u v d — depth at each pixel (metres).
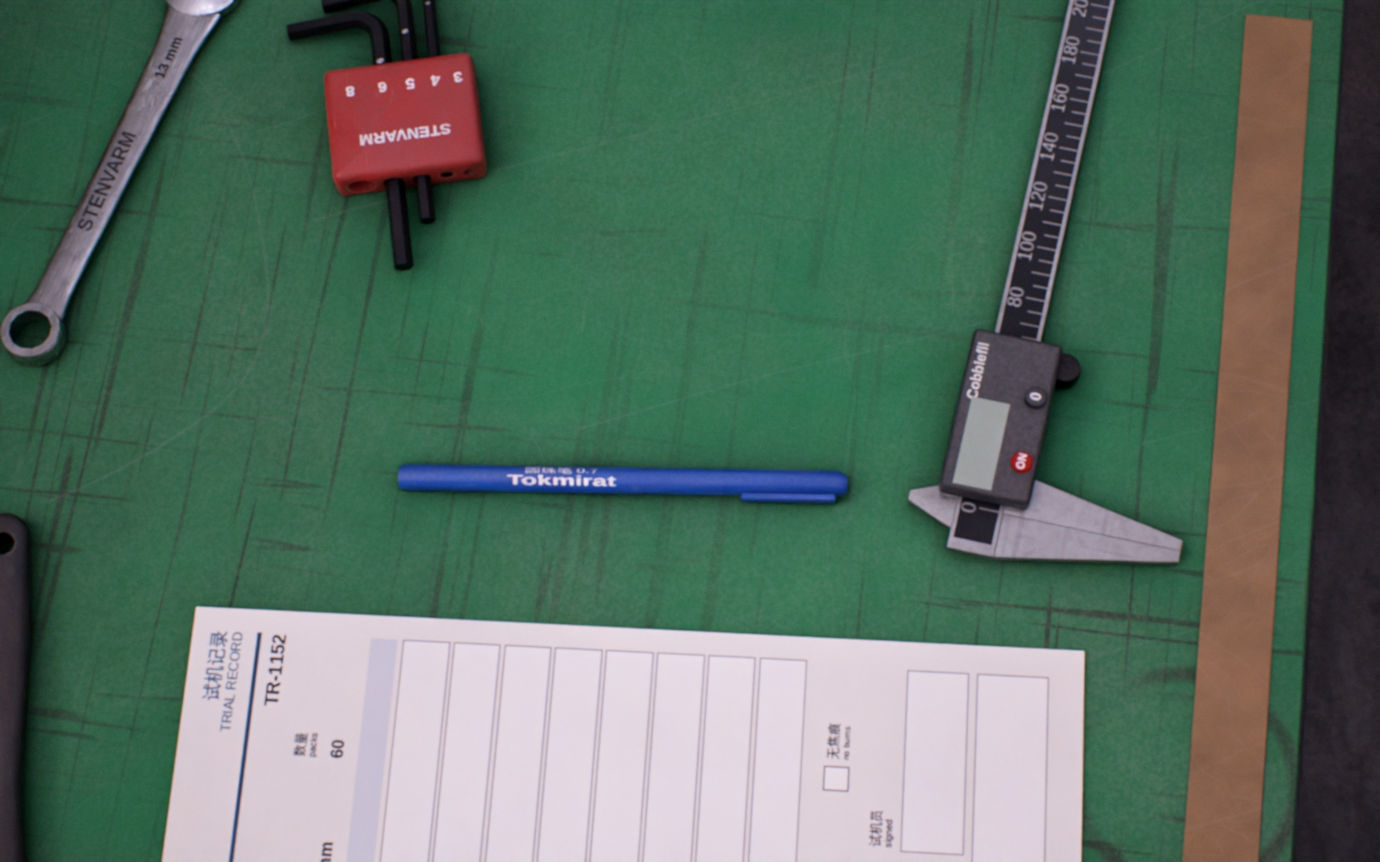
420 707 0.925
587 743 0.918
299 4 1.023
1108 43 1.007
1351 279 1.835
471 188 0.994
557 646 0.931
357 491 0.954
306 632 0.935
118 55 1.018
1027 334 0.961
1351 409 1.803
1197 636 0.926
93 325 0.980
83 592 0.944
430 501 0.952
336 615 0.937
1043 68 1.004
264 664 0.932
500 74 1.010
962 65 1.005
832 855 0.903
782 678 0.924
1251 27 1.006
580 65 1.010
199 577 0.945
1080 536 0.934
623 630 0.932
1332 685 1.737
